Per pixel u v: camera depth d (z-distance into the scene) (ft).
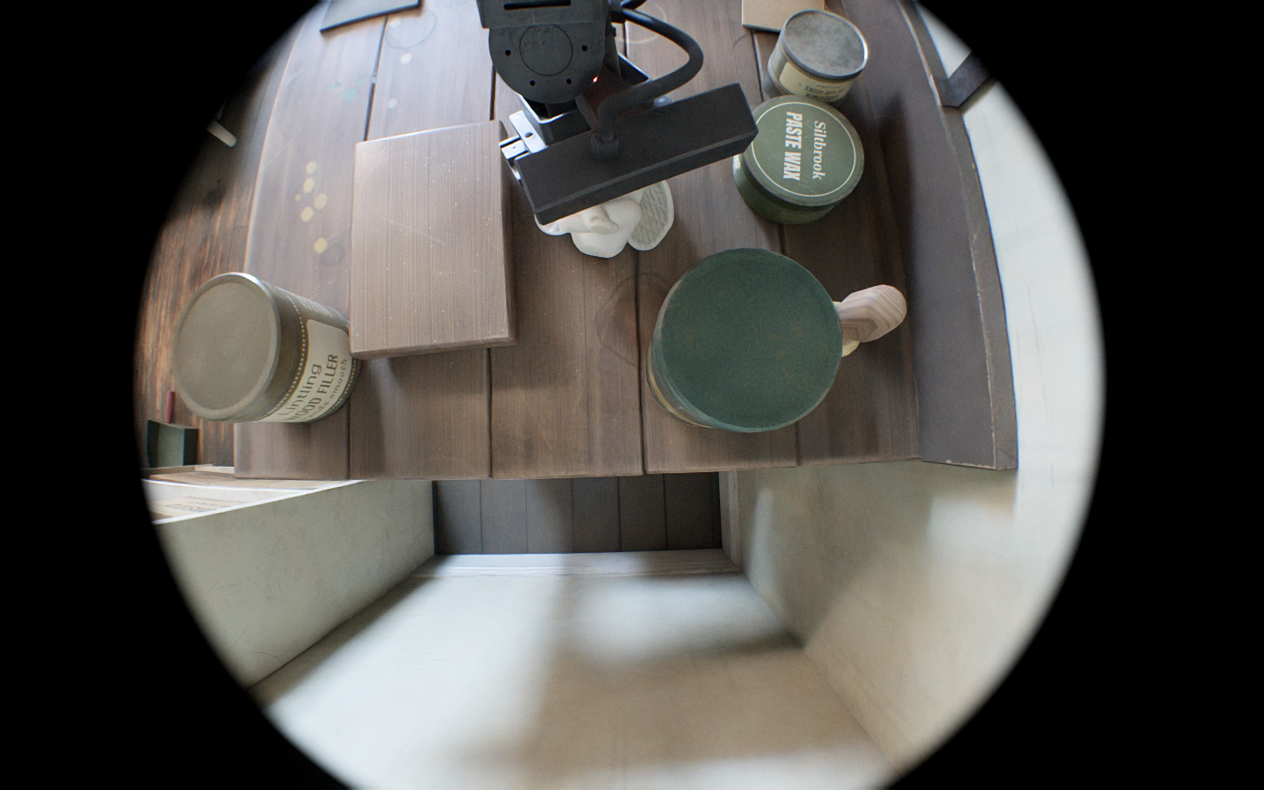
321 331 1.037
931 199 1.036
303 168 1.266
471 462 1.177
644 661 2.155
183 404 4.139
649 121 0.667
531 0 0.537
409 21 1.310
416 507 3.679
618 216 1.041
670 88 0.579
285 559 2.093
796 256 1.212
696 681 1.946
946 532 1.118
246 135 4.416
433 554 3.944
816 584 2.003
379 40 1.306
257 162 4.372
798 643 2.207
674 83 0.580
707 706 1.746
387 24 1.313
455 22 1.304
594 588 3.206
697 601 2.892
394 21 1.309
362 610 2.757
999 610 0.887
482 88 1.276
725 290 0.739
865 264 1.206
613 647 2.315
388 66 1.293
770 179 1.090
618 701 1.816
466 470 1.175
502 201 1.118
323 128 1.277
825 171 1.091
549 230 1.190
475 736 1.567
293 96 1.292
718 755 1.435
